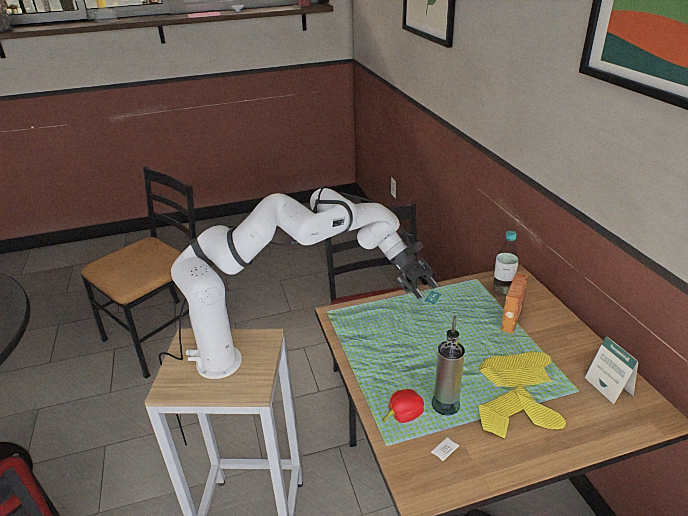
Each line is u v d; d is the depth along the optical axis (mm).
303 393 2380
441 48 2312
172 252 2567
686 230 1284
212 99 3396
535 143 1794
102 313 2928
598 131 1503
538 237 1879
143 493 1990
